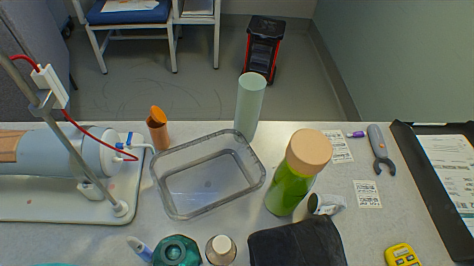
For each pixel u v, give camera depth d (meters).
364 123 0.630
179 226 0.450
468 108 0.861
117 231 0.435
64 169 0.381
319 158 0.322
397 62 1.246
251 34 1.640
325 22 2.098
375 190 0.514
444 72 0.959
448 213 0.441
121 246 0.420
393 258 0.416
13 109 1.168
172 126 0.586
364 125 0.626
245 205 0.483
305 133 0.346
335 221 0.471
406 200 0.503
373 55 1.456
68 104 1.373
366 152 0.575
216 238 0.345
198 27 2.414
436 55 0.995
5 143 0.379
